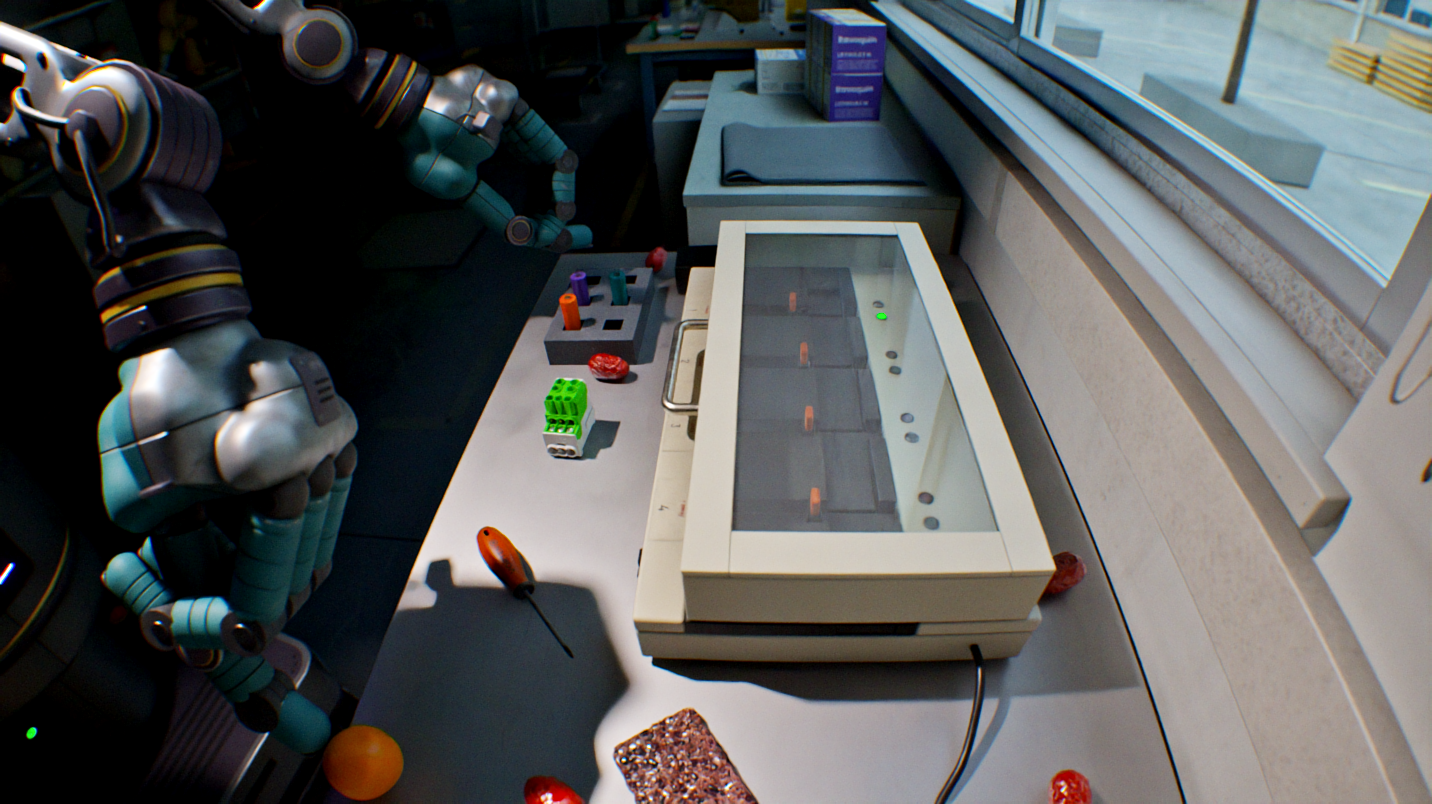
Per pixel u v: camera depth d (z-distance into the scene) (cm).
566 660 44.9
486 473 59.4
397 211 309.8
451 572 50.9
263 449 27.1
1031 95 76.7
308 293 246.3
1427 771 17.5
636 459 60.3
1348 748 20.6
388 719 41.0
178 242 27.3
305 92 614.0
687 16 245.0
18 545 57.6
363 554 147.1
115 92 23.5
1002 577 35.8
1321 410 29.3
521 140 69.7
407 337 219.0
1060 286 54.9
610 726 41.0
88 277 156.1
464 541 53.3
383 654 45.0
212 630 28.2
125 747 78.4
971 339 73.0
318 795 96.6
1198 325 35.8
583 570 50.9
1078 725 38.9
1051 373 62.4
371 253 273.7
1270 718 26.2
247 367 29.0
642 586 42.5
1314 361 32.7
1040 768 37.0
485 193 68.6
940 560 36.2
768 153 100.3
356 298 243.1
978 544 36.9
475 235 279.4
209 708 87.1
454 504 56.6
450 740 40.0
